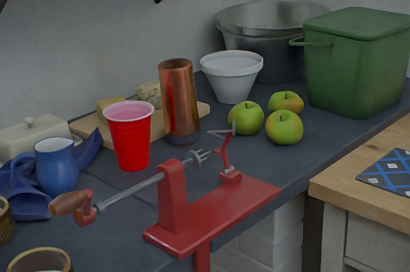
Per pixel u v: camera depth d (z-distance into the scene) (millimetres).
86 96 1405
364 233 1110
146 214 995
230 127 1261
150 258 884
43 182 1022
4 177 1084
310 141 1223
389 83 1322
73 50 1341
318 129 1275
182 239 897
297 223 1316
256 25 1723
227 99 1420
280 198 1061
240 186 1035
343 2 1611
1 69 1223
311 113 1356
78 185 1095
